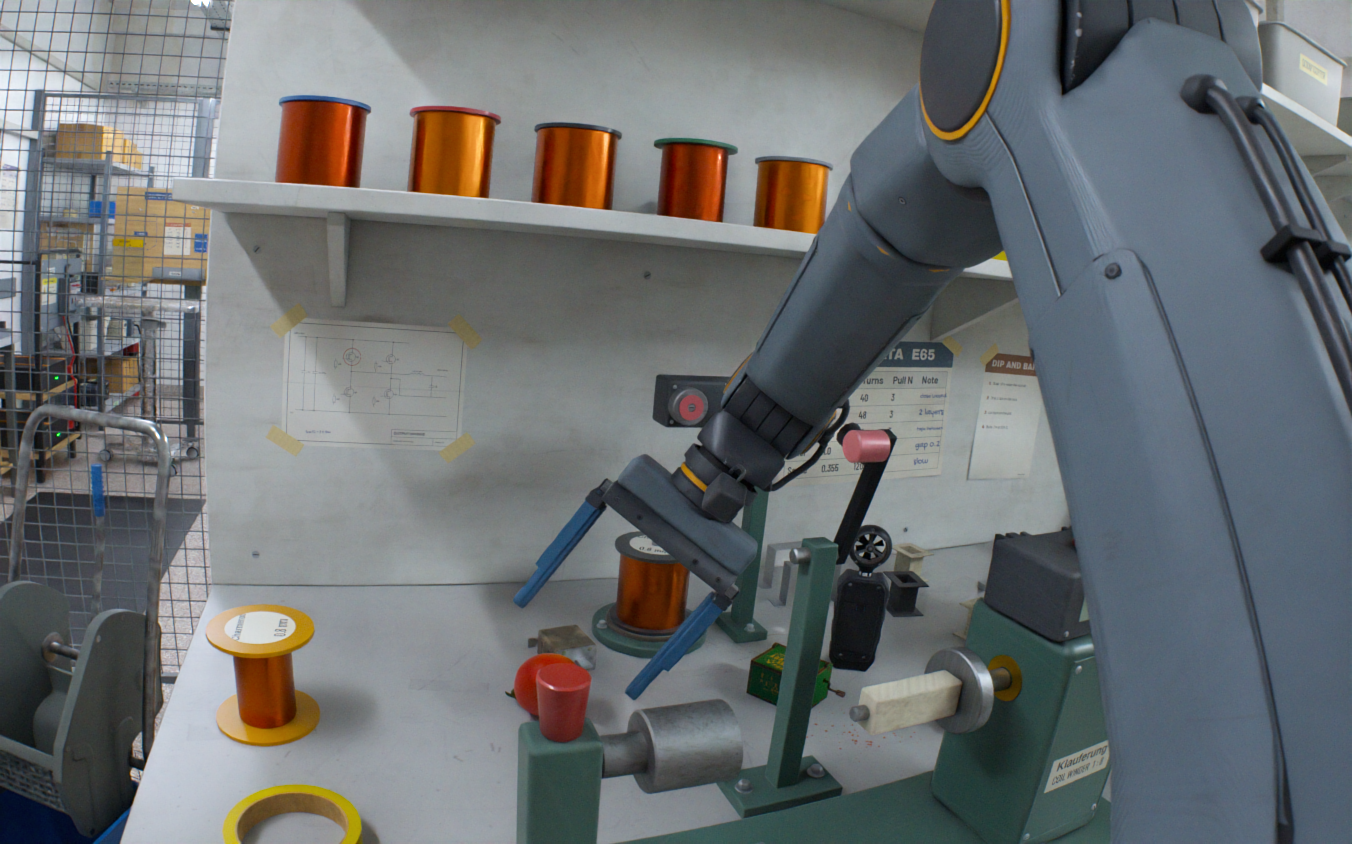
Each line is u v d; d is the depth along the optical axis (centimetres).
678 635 63.6
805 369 51.2
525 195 90.0
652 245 96.4
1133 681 14.6
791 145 101.4
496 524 93.9
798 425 60.6
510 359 91.9
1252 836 10.3
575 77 90.1
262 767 52.0
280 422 83.2
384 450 87.9
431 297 87.7
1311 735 10.6
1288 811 10.3
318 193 61.2
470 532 92.8
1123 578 15.6
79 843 103.5
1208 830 11.2
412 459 89.2
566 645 74.6
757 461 61.8
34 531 272.1
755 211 89.8
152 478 366.8
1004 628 49.7
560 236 92.1
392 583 90.1
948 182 28.2
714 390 79.8
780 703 56.3
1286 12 264.7
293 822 46.6
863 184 36.6
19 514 106.5
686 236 73.3
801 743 55.9
